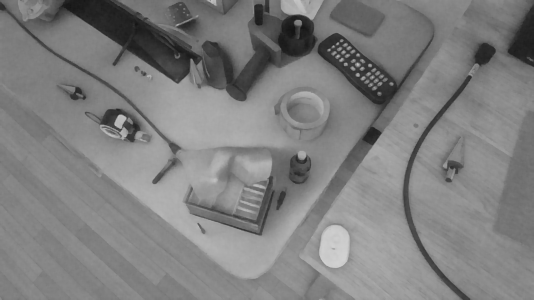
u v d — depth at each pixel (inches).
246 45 35.95
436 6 37.51
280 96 33.57
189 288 54.79
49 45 36.47
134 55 35.69
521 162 23.47
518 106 25.35
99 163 31.23
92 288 54.96
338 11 36.69
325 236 21.57
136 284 55.13
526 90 25.87
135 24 37.15
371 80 32.76
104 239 57.90
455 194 22.92
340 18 36.47
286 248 56.84
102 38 36.62
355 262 21.41
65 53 35.99
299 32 35.84
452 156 22.89
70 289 54.91
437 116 24.64
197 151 27.11
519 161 23.52
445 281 20.64
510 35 27.89
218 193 26.56
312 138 31.69
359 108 32.91
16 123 66.58
